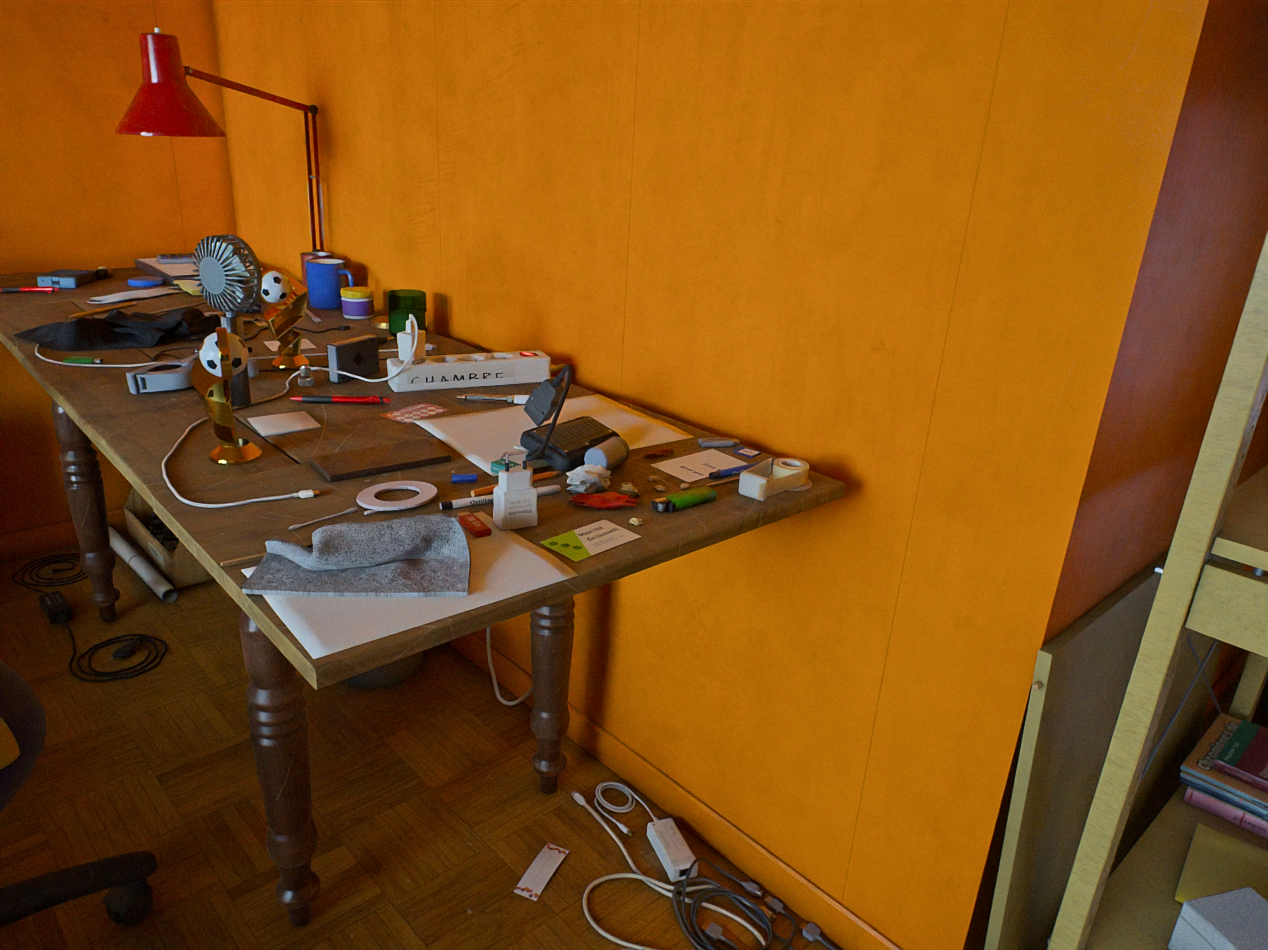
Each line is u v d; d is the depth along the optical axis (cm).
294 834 124.0
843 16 101.2
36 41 204.7
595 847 149.2
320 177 203.4
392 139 177.3
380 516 93.0
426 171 170.8
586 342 146.9
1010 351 95.5
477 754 169.7
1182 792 150.7
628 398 142.3
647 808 156.8
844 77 102.7
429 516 84.2
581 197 140.1
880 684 117.8
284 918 133.1
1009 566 100.9
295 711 117.1
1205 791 146.2
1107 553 106.6
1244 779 144.4
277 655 112.8
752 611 132.3
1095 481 95.3
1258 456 149.7
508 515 90.6
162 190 231.4
